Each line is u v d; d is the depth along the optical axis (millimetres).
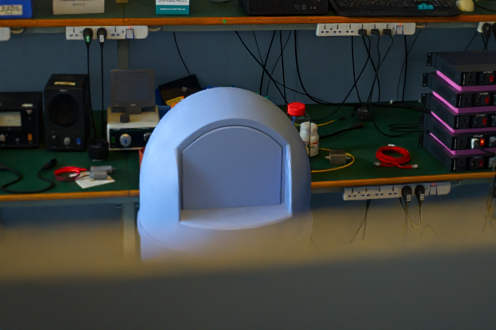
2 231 3372
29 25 2857
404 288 142
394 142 3119
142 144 2922
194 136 2204
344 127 3242
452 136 2862
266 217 2222
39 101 2931
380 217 3720
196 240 136
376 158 2970
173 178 2177
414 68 3598
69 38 2896
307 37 3466
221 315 136
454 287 144
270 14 3048
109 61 3314
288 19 3048
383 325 143
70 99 2851
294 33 3415
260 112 2263
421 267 142
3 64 3228
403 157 2935
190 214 2217
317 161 2923
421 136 3082
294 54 3471
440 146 2968
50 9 3009
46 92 2834
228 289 135
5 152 2861
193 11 3071
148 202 2244
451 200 3778
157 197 2208
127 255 131
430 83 3020
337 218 3676
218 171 2238
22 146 2885
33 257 128
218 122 2210
